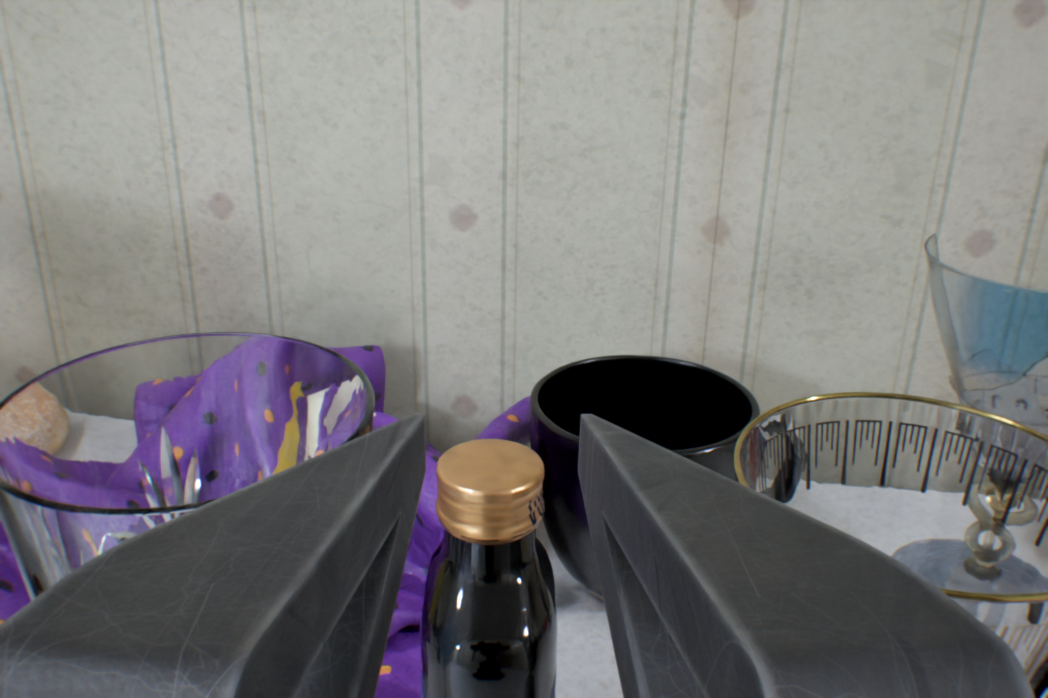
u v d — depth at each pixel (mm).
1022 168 482
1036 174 483
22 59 508
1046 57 461
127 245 545
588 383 471
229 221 533
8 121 522
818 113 481
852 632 76
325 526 97
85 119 518
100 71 507
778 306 523
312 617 89
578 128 495
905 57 467
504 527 281
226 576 84
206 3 488
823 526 98
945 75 468
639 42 476
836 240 506
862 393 245
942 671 72
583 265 524
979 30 459
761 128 487
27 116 520
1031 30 457
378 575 122
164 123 515
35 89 514
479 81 490
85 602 78
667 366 471
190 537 92
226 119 511
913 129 480
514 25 478
